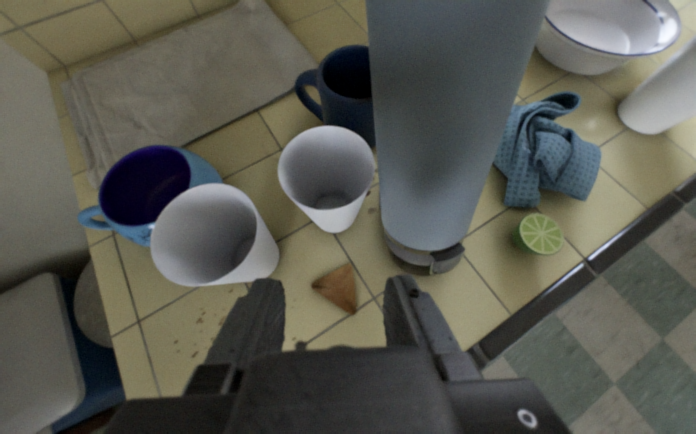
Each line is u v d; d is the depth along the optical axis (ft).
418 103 0.393
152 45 1.279
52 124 1.474
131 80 1.204
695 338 3.436
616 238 0.902
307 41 1.309
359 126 0.889
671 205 0.942
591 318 3.544
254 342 0.254
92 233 0.950
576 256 0.892
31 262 2.182
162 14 1.310
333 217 0.675
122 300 0.861
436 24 0.310
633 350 3.396
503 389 0.192
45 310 2.004
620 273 3.758
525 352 3.406
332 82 0.963
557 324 3.523
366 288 0.864
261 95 1.156
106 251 0.924
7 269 2.108
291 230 0.942
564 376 3.301
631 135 1.072
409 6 0.311
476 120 0.400
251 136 1.099
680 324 3.500
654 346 3.409
